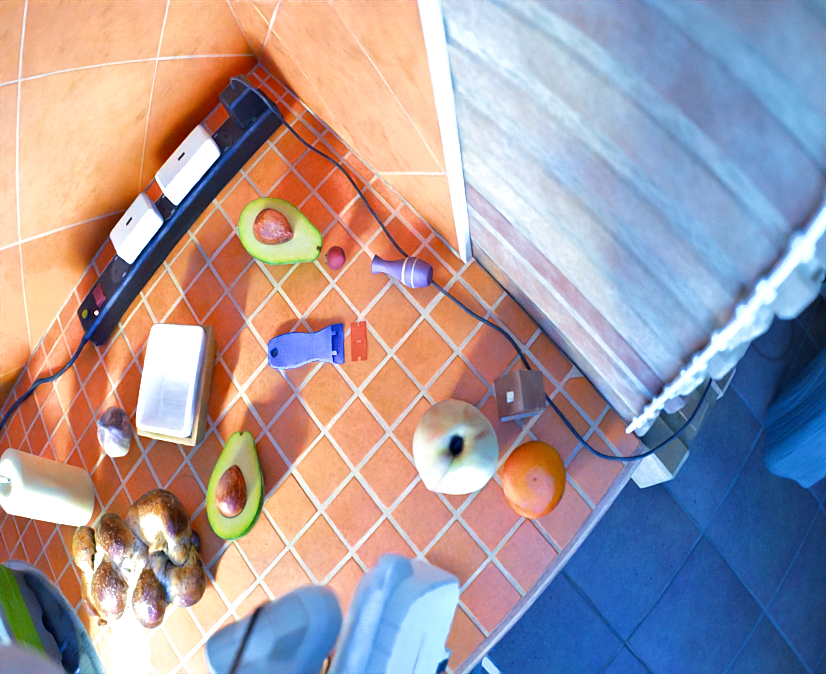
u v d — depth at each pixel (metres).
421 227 0.606
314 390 0.575
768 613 1.118
